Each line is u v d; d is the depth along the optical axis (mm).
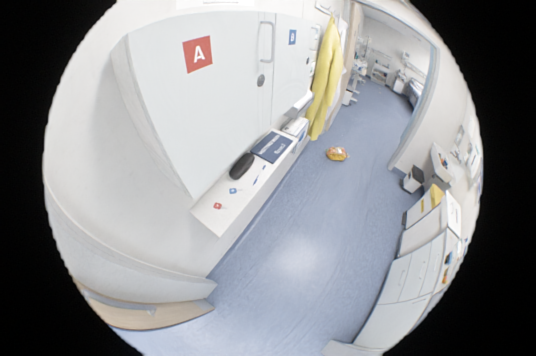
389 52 3875
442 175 978
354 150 2237
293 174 1931
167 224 516
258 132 459
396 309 510
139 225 394
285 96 503
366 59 3902
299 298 1069
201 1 225
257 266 1270
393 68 4242
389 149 2306
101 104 184
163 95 175
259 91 366
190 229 665
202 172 324
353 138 2424
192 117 239
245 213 1230
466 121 495
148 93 154
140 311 280
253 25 231
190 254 749
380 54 4183
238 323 908
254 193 665
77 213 172
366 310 871
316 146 2258
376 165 2052
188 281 644
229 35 206
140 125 233
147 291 361
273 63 358
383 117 3041
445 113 889
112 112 219
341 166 2025
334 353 471
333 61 976
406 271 760
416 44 2529
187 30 145
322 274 1201
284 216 1590
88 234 200
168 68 160
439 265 362
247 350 704
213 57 210
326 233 1462
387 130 2693
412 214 1322
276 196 1738
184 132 239
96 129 195
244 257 1321
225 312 972
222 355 627
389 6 541
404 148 1644
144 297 347
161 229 494
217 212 606
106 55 133
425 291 332
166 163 268
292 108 882
